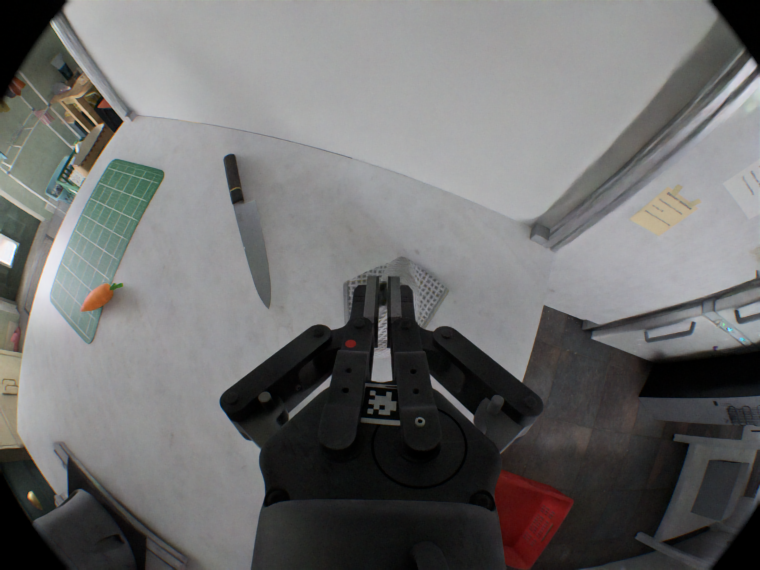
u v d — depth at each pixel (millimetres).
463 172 479
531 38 213
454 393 131
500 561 50
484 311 495
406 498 75
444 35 252
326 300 489
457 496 75
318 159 556
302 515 53
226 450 416
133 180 537
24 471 326
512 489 1110
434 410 93
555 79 246
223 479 401
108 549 230
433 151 458
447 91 332
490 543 52
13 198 916
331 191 539
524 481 1043
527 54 234
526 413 97
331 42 305
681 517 801
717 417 700
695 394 827
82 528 210
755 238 294
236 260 499
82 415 392
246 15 270
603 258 707
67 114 1106
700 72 120
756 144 163
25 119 710
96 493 310
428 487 78
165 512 364
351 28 276
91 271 475
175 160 553
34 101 717
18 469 300
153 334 456
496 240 528
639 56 159
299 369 119
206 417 428
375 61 321
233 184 515
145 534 326
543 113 299
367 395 107
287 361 117
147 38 303
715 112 131
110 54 333
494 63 264
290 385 117
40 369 399
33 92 660
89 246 490
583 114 268
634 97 206
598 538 1014
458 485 78
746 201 258
